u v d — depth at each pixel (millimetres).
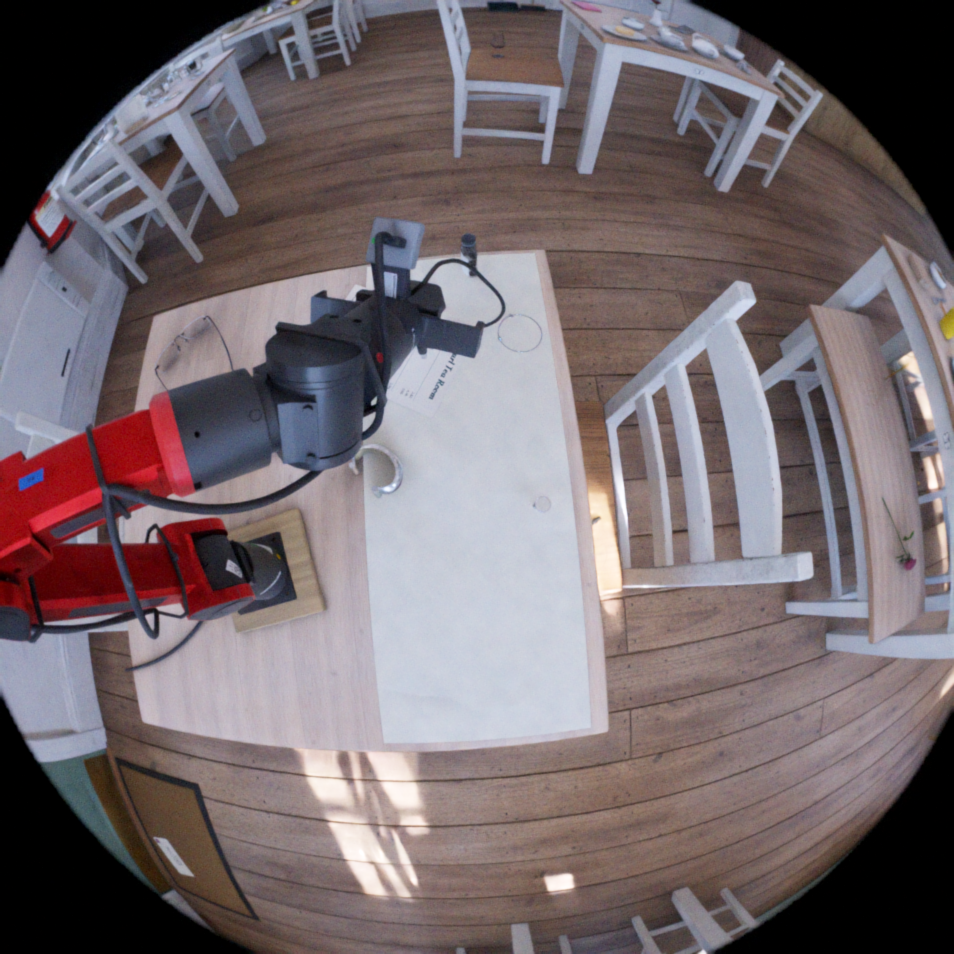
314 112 1757
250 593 403
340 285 626
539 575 539
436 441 573
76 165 989
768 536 449
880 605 795
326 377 219
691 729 1166
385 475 564
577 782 1140
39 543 155
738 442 506
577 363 1408
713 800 1103
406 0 2036
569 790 1134
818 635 1213
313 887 1032
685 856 1054
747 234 1557
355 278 628
